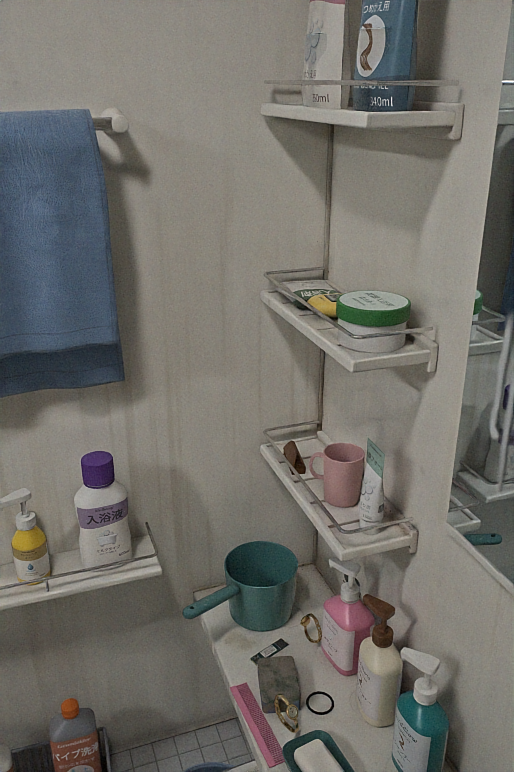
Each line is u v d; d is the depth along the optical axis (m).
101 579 1.250
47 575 1.247
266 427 1.375
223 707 1.623
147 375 1.249
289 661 1.241
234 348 1.287
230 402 1.326
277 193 1.204
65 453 1.252
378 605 1.108
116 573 1.265
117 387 1.238
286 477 1.256
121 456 1.291
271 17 1.094
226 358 1.289
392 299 0.993
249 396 1.336
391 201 1.042
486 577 0.940
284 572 1.425
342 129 1.158
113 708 1.511
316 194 1.229
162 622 1.469
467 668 1.015
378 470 1.056
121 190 1.115
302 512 1.485
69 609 1.378
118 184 1.110
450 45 0.862
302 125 1.174
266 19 1.092
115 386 1.236
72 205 1.009
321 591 1.459
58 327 1.069
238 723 1.635
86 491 1.215
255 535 1.466
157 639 1.481
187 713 1.591
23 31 0.989
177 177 1.137
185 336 1.245
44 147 0.967
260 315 1.280
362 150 1.104
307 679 1.245
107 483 1.212
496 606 0.927
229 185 1.171
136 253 1.161
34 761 1.492
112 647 1.449
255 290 1.258
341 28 0.959
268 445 1.368
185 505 1.379
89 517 1.219
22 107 1.024
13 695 1.410
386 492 1.182
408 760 1.041
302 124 1.174
